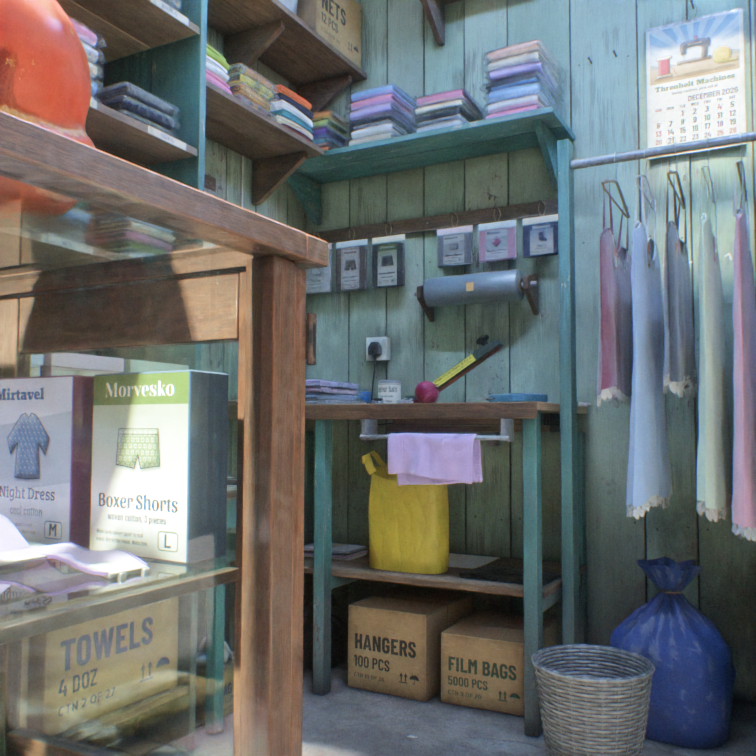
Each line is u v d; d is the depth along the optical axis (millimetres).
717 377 1903
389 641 2281
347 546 2603
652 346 2034
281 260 619
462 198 2729
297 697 627
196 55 1984
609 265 1989
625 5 2492
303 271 651
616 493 2423
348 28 2840
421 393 2324
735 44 2317
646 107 2444
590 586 2446
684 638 1938
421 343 2772
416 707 2176
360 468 2862
